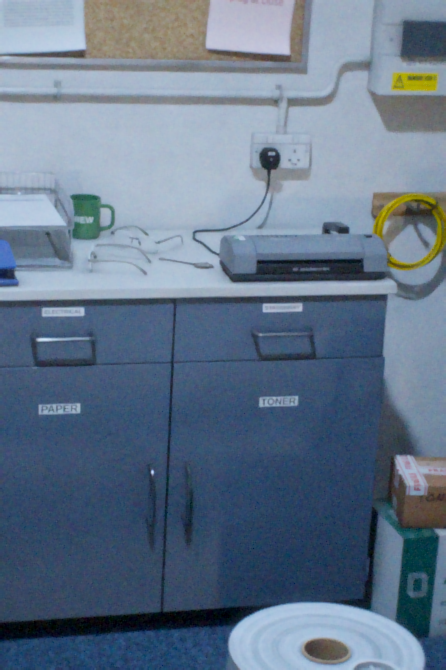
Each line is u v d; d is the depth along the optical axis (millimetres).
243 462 3484
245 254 3347
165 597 3549
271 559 3581
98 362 3331
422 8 3681
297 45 3728
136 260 3497
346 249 3411
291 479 3526
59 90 3611
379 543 3660
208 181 3799
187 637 3577
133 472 3430
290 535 3572
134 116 3705
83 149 3702
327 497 3563
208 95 3705
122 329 3320
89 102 3669
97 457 3398
